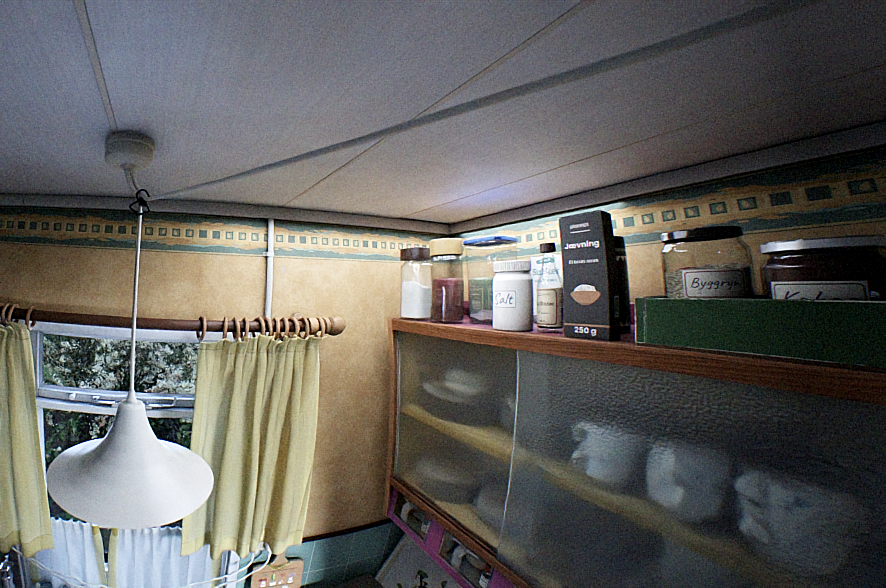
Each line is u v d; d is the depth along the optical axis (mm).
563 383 300
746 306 111
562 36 154
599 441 232
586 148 294
